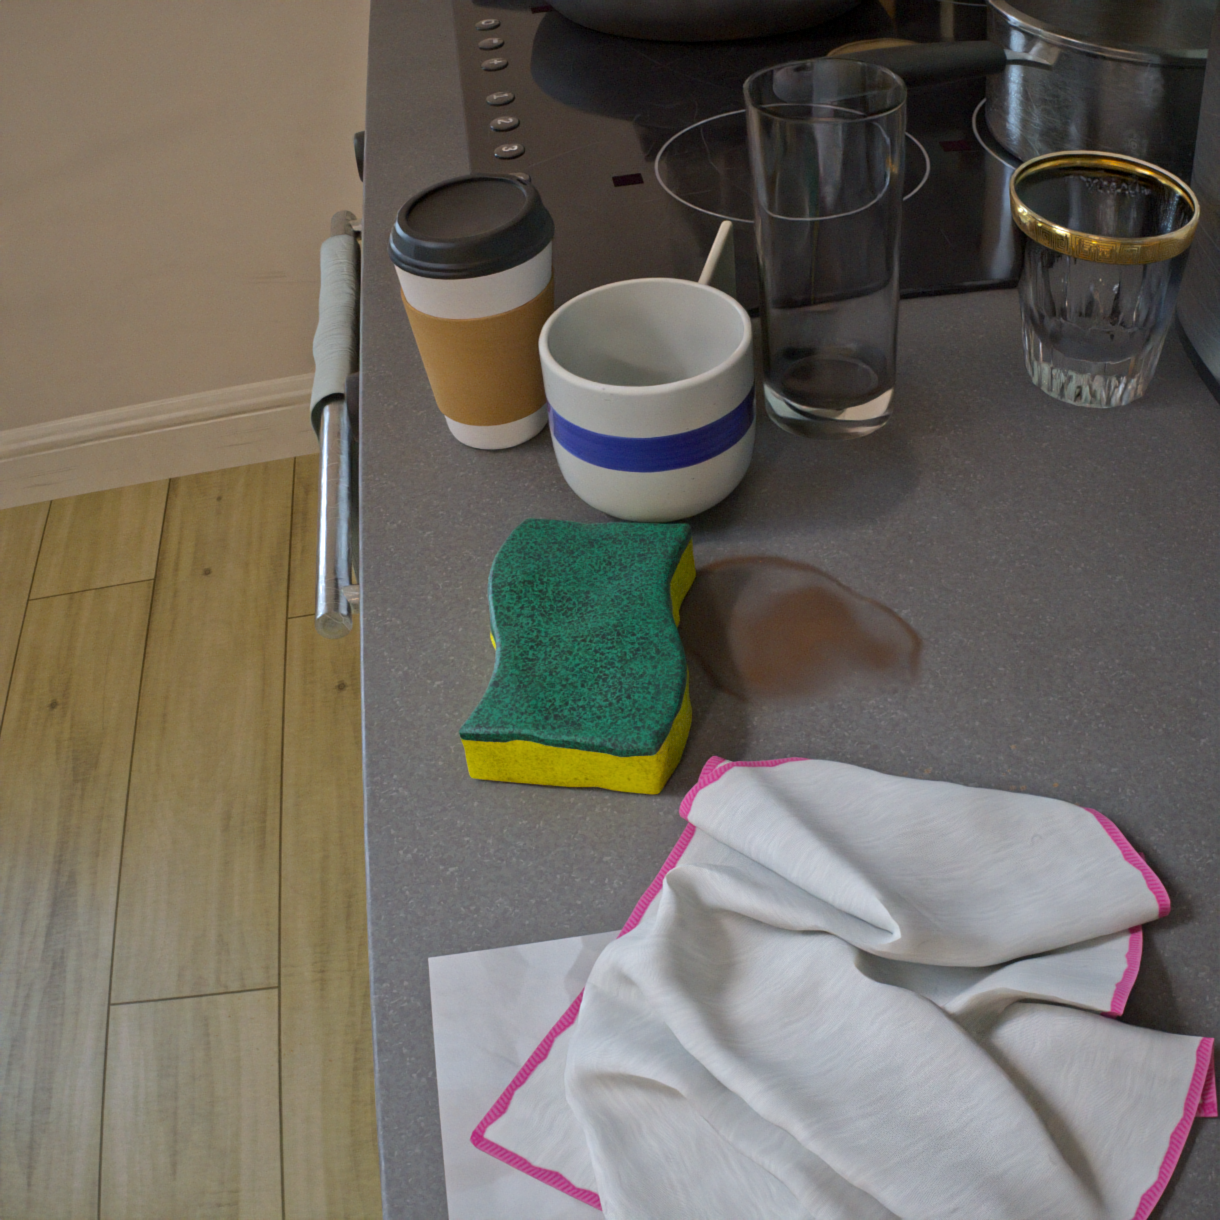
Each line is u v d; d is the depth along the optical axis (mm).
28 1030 1501
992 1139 379
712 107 868
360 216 1971
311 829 1684
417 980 453
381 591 585
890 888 431
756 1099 390
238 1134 1401
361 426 666
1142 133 730
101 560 2068
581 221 774
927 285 703
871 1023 406
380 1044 437
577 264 741
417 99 930
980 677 525
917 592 559
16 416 2096
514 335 597
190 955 1565
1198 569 555
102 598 2007
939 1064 394
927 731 509
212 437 2157
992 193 768
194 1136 1401
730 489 585
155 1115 1420
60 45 1726
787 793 476
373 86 955
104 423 2118
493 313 586
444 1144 410
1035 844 458
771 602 562
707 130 844
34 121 1792
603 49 950
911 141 819
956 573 565
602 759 490
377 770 518
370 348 713
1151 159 740
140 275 1977
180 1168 1374
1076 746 498
